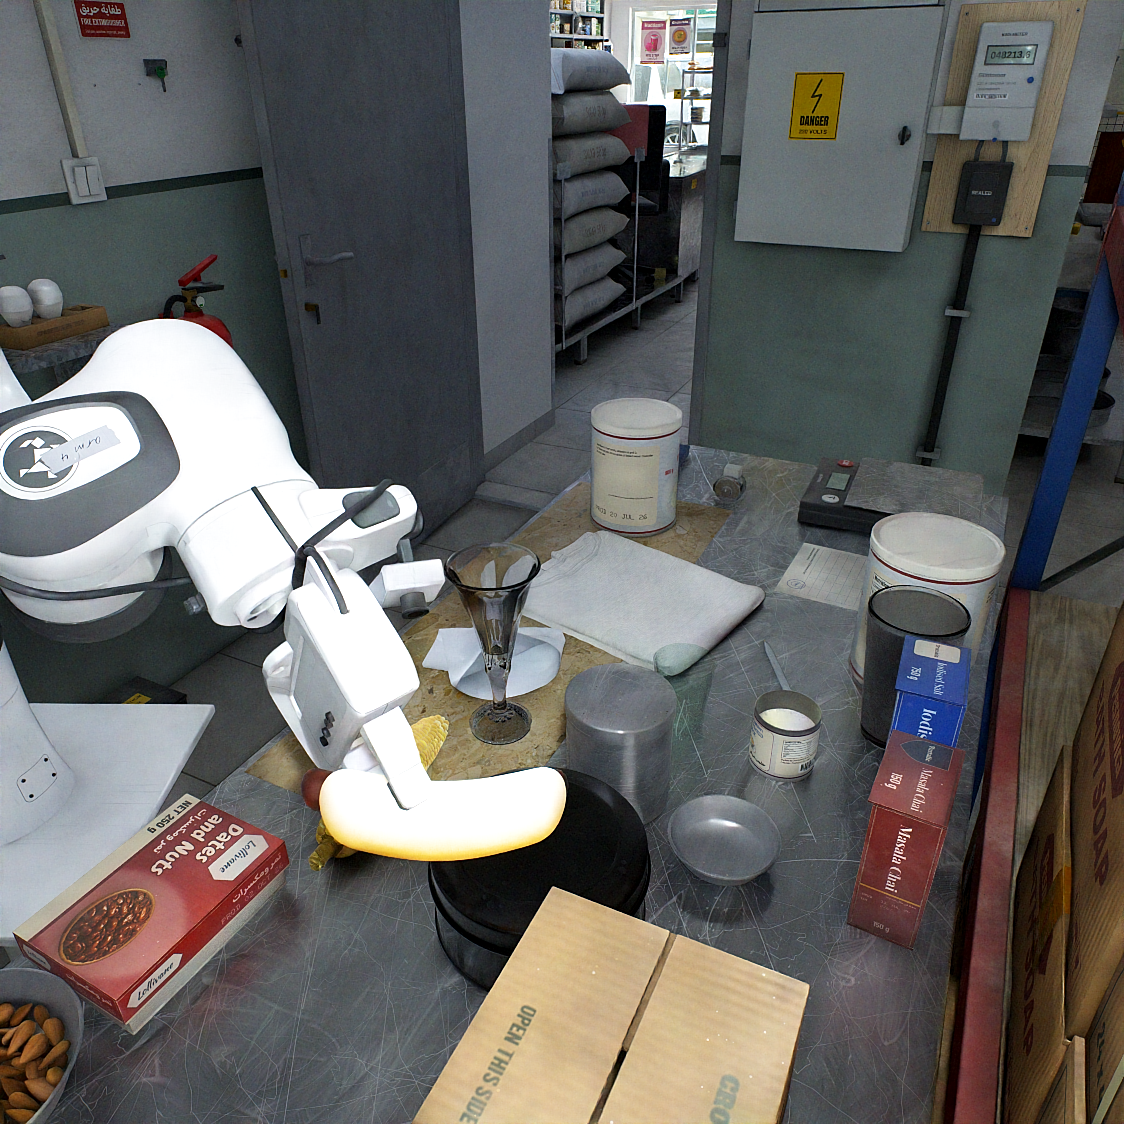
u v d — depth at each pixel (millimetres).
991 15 2031
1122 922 498
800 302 2517
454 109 2821
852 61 2103
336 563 521
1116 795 566
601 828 672
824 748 867
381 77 2377
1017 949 768
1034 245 2202
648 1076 456
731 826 772
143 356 498
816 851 754
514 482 3508
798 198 2290
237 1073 592
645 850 662
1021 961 733
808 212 2294
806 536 1259
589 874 634
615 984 502
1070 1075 494
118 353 499
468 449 3246
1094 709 727
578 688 767
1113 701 642
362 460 2622
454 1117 440
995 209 2142
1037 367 4186
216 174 2152
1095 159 3807
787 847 758
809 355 2572
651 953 520
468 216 3019
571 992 498
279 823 788
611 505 1247
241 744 2156
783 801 806
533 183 3441
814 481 1336
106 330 1800
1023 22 1958
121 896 662
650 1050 468
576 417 4155
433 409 2957
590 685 767
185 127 2048
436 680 969
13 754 887
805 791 816
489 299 3331
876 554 895
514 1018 485
